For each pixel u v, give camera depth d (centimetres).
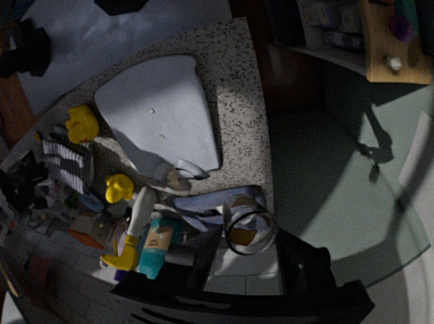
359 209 46.4
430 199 19.9
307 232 49.4
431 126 18.9
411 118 28.5
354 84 60.8
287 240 12.0
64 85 44.7
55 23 29.8
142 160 39.1
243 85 28.0
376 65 20.1
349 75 62.6
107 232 64.1
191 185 44.5
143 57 26.1
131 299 6.2
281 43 88.8
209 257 13.5
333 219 48.7
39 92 46.0
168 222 53.0
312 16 39.3
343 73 67.6
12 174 24.4
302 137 89.2
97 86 29.7
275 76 104.8
